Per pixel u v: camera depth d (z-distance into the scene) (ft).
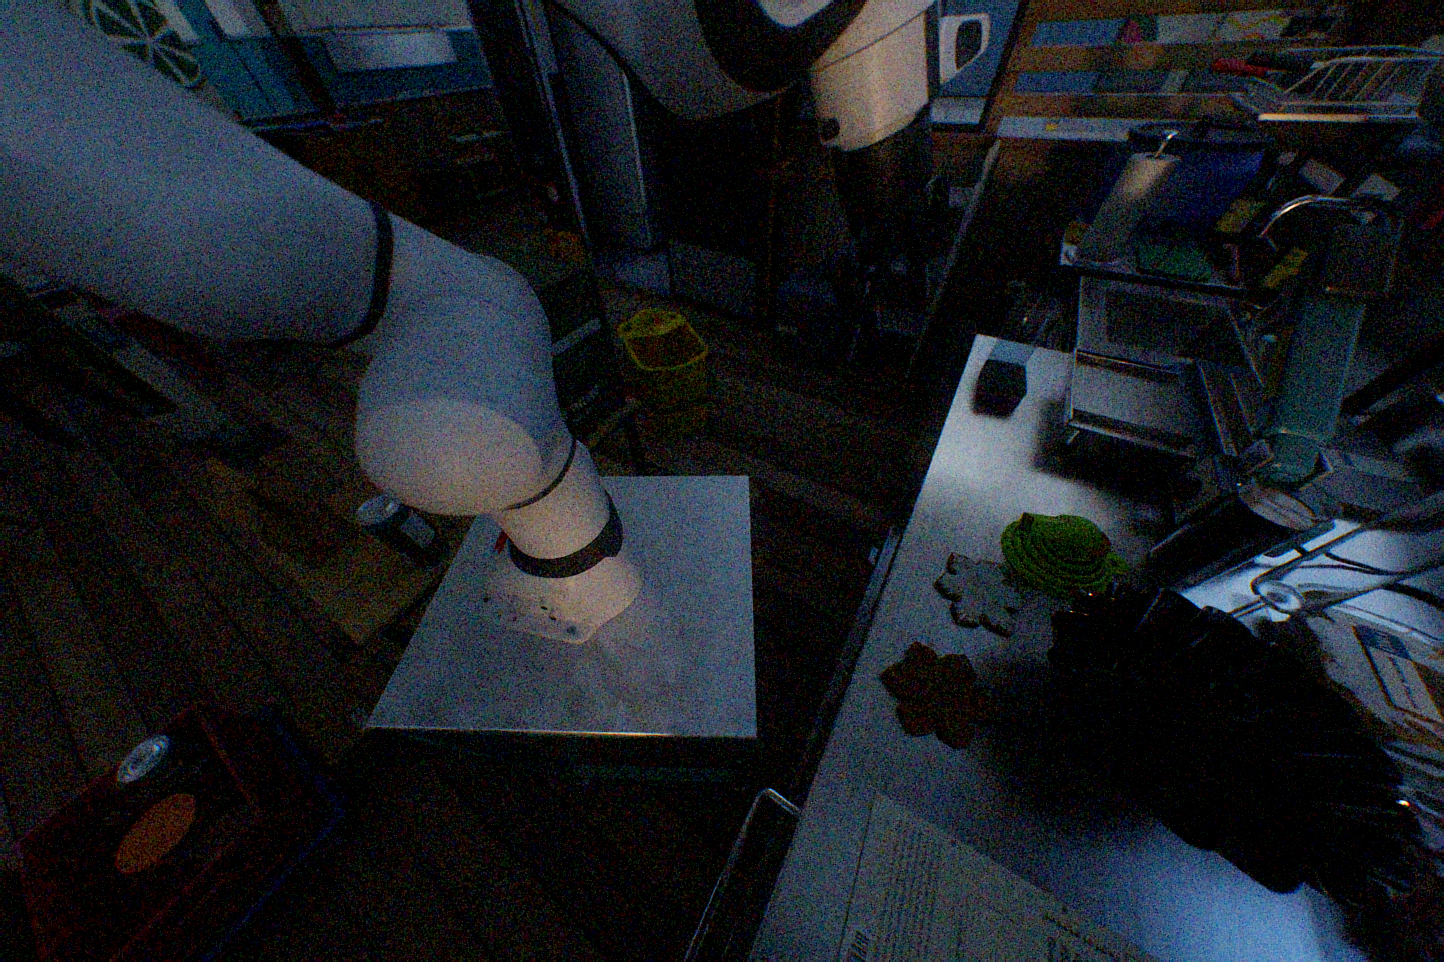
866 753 1.236
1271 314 2.761
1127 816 1.114
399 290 0.860
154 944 2.399
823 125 1.000
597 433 3.933
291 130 11.457
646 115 9.865
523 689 1.514
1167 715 1.066
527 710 1.466
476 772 3.638
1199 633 1.225
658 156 7.719
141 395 6.345
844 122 0.950
